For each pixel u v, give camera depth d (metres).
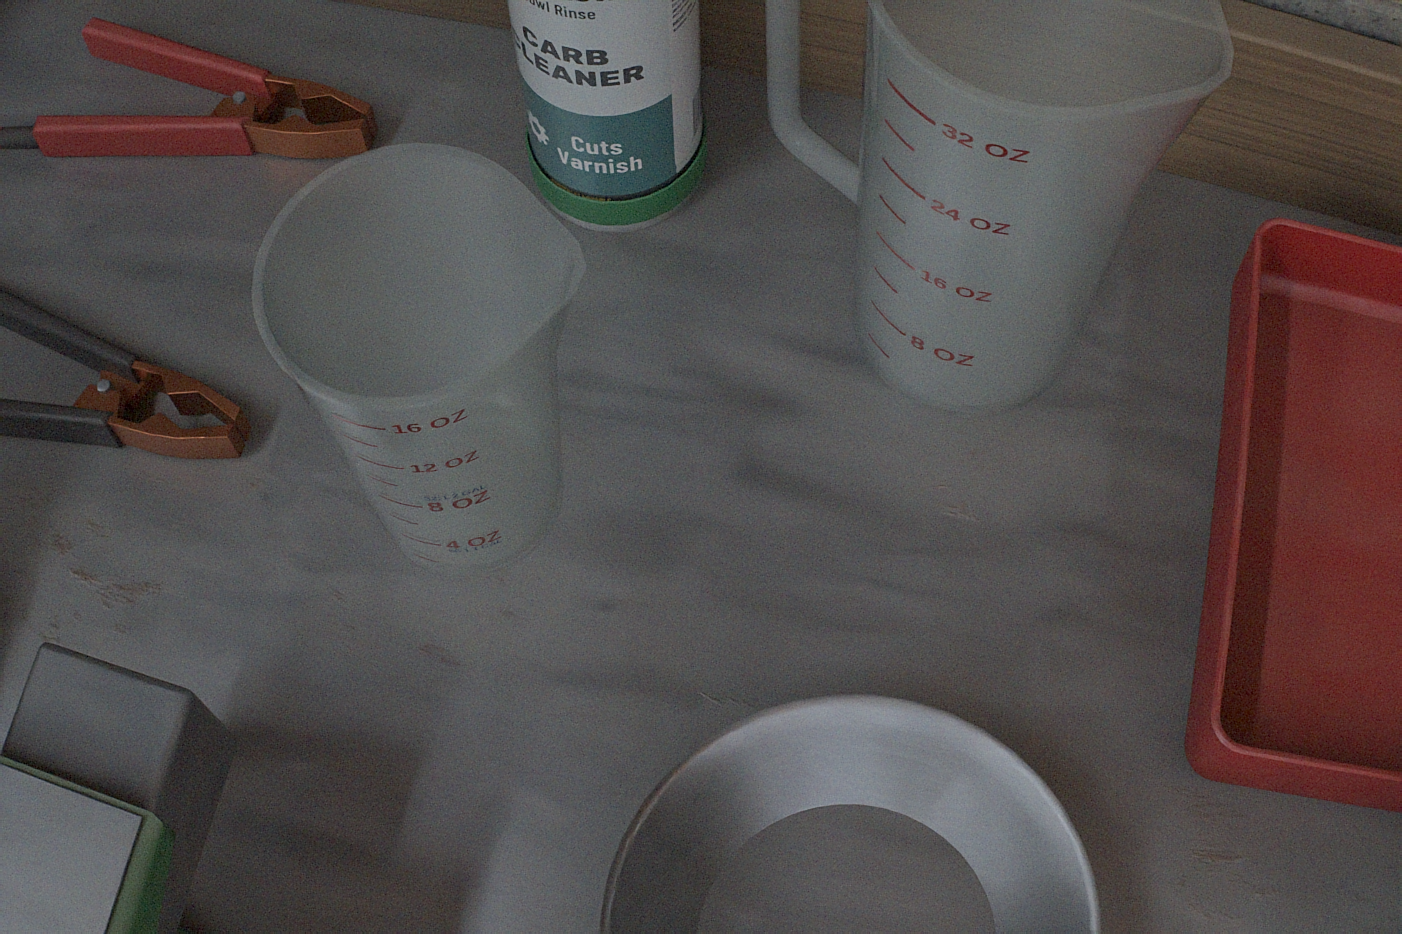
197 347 0.603
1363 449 0.573
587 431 0.585
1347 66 0.542
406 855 0.521
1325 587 0.551
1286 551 0.557
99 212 0.631
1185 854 0.515
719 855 0.504
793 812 0.512
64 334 0.583
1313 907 0.505
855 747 0.506
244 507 0.575
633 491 0.575
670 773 0.492
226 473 0.581
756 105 0.644
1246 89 0.570
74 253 0.623
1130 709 0.537
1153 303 0.604
